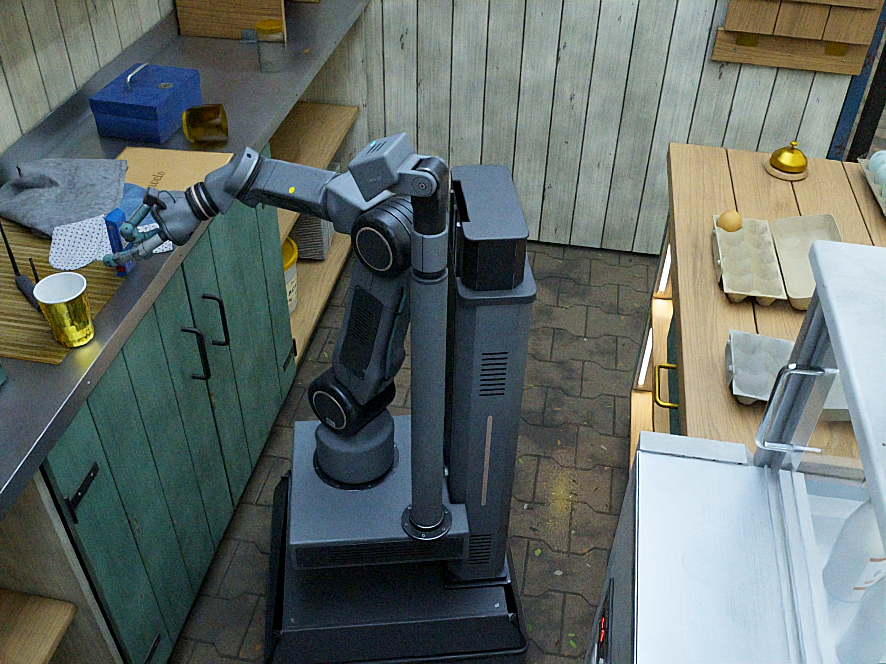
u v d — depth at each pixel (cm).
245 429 204.0
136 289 144.2
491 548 167.2
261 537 212.8
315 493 157.6
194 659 187.0
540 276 299.7
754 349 135.6
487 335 132.3
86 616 144.3
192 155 180.1
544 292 292.6
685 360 136.4
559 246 314.3
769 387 128.1
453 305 137.5
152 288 146.4
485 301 127.8
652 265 306.7
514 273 127.2
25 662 133.2
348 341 139.1
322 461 158.8
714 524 109.1
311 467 162.4
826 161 189.0
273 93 204.2
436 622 167.8
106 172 169.3
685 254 159.3
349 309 134.9
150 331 148.8
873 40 248.2
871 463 71.7
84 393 128.4
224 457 192.6
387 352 136.8
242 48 225.4
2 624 138.2
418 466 140.8
